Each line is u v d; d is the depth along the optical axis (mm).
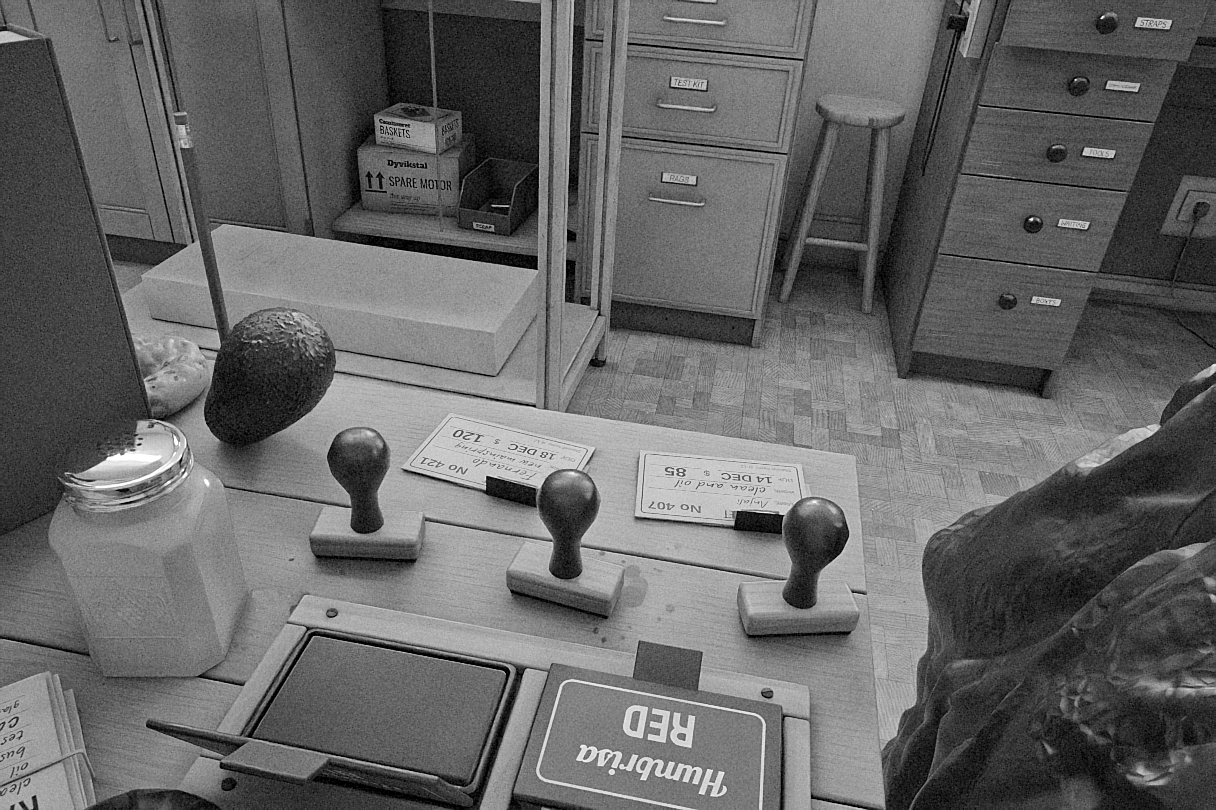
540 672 419
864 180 2552
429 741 379
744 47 1864
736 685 419
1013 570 641
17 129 422
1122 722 463
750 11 1829
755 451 591
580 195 2106
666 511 531
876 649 1440
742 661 441
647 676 406
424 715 389
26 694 382
